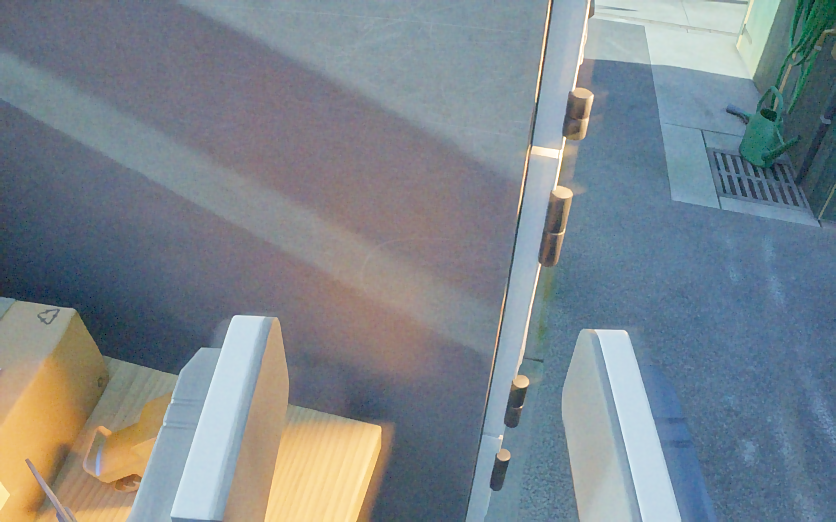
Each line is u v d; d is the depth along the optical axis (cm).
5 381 43.4
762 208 235.3
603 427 8.7
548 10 31.0
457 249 42.3
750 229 224.5
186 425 8.9
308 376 55.7
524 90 34.1
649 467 8.0
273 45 36.2
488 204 39.4
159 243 49.8
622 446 8.2
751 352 178.1
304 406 58.9
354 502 46.8
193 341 57.1
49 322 48.0
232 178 43.5
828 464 149.0
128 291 55.0
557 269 205.2
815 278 204.0
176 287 52.7
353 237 44.0
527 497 143.5
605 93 308.5
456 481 60.4
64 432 47.9
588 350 9.7
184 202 46.2
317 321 50.6
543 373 172.0
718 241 218.5
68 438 48.6
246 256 48.1
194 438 8.2
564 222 40.0
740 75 335.4
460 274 43.6
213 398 8.7
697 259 210.5
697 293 197.4
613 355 9.4
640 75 327.9
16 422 41.8
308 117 38.8
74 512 45.1
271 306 51.0
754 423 158.9
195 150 42.8
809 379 170.2
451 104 35.8
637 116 290.5
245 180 43.3
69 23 38.7
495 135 36.3
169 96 40.4
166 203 46.7
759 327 186.0
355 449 50.2
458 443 56.3
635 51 354.5
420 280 44.9
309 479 48.1
